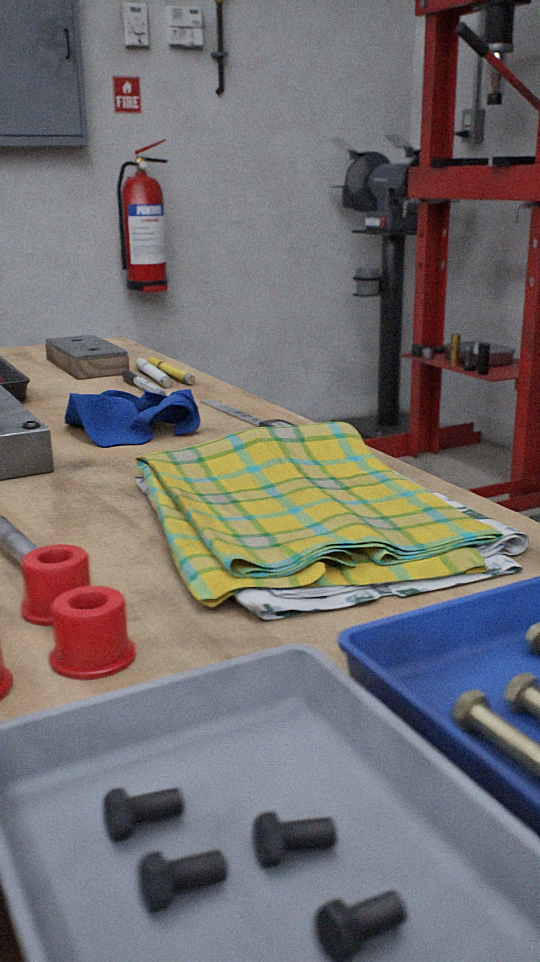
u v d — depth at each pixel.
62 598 0.540
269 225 3.553
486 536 0.667
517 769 0.437
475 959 0.332
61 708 0.435
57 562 0.612
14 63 2.881
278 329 3.702
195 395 1.195
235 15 3.260
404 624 0.519
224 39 3.266
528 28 3.085
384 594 0.622
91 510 0.790
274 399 3.787
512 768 0.438
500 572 0.649
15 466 0.873
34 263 3.180
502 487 2.833
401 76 3.636
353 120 3.593
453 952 0.335
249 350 3.668
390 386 3.650
